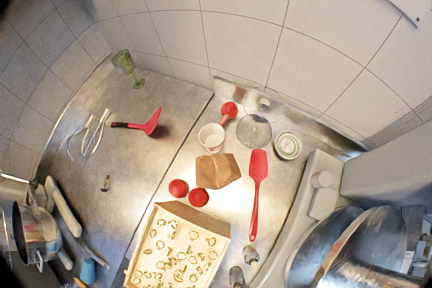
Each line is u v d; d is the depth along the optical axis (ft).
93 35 1.469
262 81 1.322
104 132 1.609
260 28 0.849
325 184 0.944
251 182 1.332
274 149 1.449
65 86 1.406
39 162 1.132
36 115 1.006
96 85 1.955
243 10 0.771
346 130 1.207
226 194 1.298
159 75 1.939
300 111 1.280
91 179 1.352
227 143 1.494
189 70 1.694
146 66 2.046
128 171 1.400
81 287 0.585
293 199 1.241
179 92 1.782
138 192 1.310
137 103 1.757
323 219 0.876
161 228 0.825
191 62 1.539
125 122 1.563
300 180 1.308
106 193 1.292
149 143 1.523
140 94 1.817
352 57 0.636
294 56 0.915
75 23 1.043
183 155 1.460
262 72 1.223
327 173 0.977
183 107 1.687
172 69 1.830
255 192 1.261
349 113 1.021
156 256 0.736
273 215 1.196
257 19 0.794
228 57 1.249
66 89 1.445
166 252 0.754
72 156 1.479
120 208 1.232
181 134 1.552
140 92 1.832
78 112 1.777
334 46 0.664
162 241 0.782
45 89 1.055
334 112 1.131
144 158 1.456
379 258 0.359
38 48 0.670
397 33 0.286
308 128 1.404
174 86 1.829
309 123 1.330
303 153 1.416
